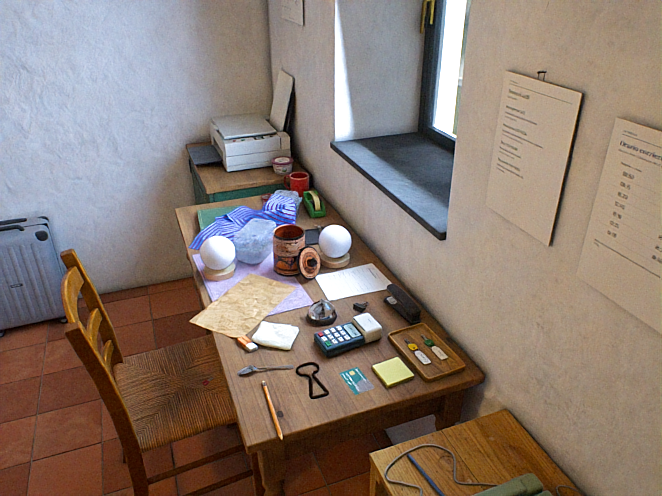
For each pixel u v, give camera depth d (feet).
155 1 8.030
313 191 7.285
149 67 8.405
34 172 8.493
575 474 3.650
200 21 8.375
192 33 8.411
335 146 6.743
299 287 5.535
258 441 3.822
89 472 6.489
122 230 9.437
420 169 6.023
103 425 7.126
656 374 2.895
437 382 4.336
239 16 8.546
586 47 2.944
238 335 4.837
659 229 2.684
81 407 7.404
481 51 3.785
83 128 8.467
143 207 9.386
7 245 8.051
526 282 3.782
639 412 3.050
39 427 7.098
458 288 4.660
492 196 3.920
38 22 7.623
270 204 6.573
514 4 3.400
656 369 2.889
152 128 8.841
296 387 4.290
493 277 4.143
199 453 6.728
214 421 5.231
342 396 4.203
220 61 8.750
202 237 6.360
